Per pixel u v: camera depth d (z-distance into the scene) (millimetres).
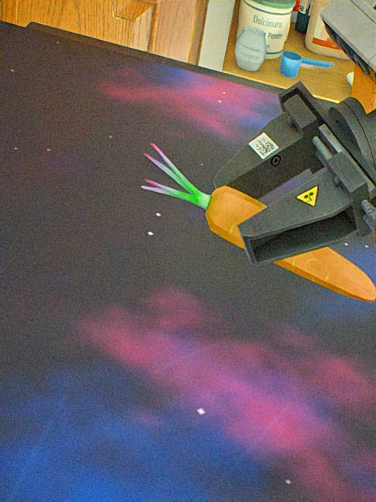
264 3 1474
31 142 667
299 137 513
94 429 427
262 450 439
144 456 419
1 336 470
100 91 776
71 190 618
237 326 523
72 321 494
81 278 531
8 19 1500
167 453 424
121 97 775
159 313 518
